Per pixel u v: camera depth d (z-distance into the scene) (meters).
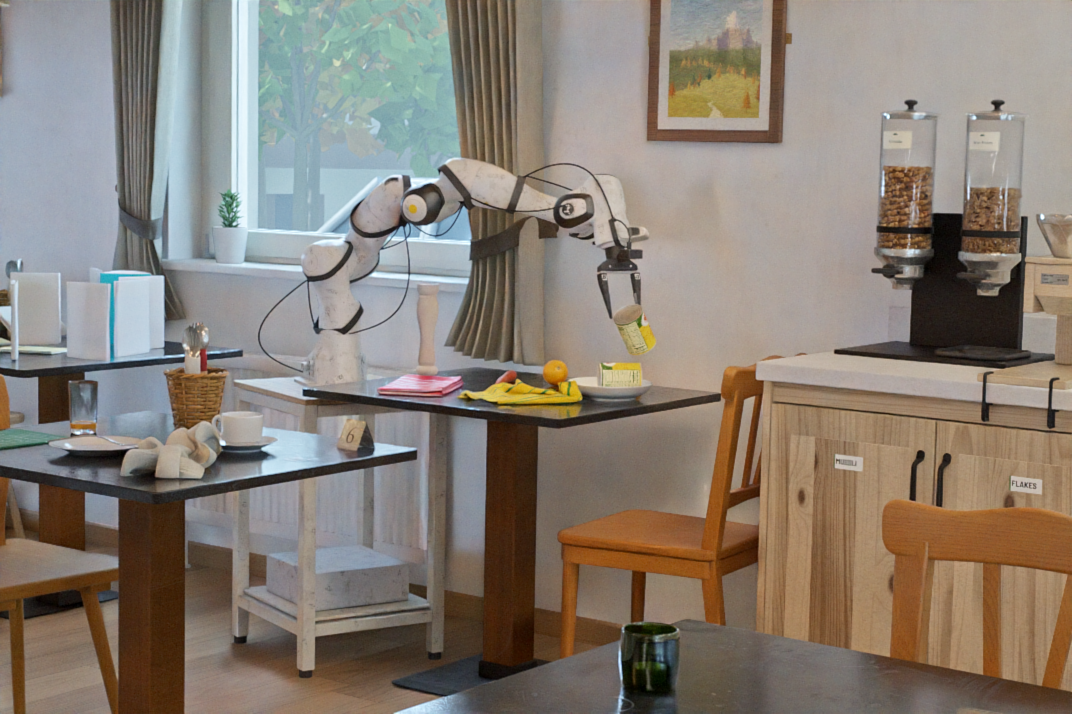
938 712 2.190
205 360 4.215
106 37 6.495
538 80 5.362
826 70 4.922
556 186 5.445
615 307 5.356
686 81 5.148
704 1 5.098
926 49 4.758
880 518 4.223
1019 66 4.621
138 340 5.634
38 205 6.761
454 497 5.745
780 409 4.355
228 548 6.317
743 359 5.126
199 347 4.171
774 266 5.051
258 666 5.176
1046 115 4.590
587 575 5.477
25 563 4.236
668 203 5.230
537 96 5.366
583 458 5.457
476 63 5.440
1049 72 4.579
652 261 5.273
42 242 6.762
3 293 6.184
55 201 6.707
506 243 5.422
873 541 4.237
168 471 3.583
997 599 2.689
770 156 5.035
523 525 4.988
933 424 4.137
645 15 5.231
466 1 5.454
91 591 4.217
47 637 5.434
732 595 5.198
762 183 5.054
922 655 2.739
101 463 3.740
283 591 5.288
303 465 3.764
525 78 5.350
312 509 5.029
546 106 5.446
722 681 2.297
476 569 5.715
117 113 6.336
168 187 6.372
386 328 5.856
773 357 4.562
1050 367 4.199
